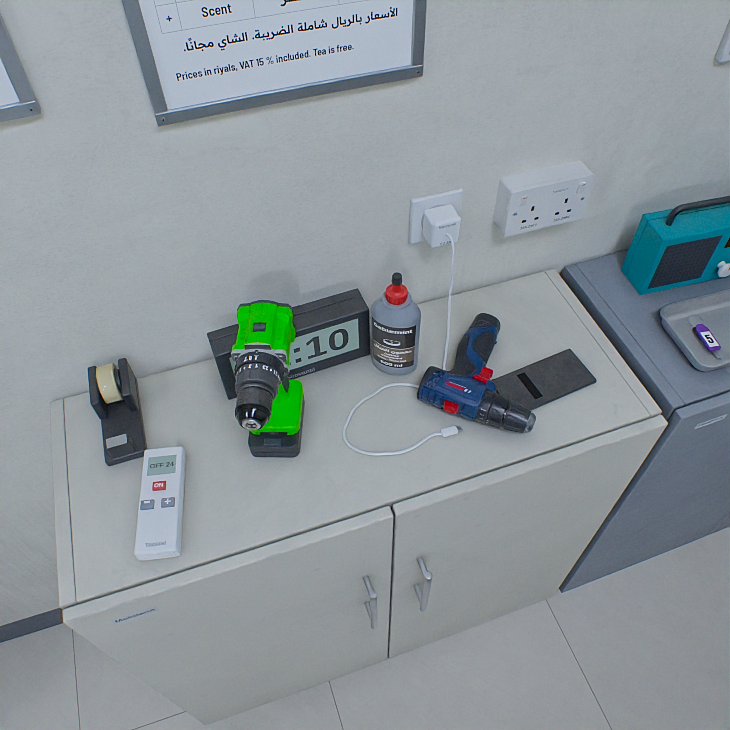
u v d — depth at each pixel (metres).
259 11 0.664
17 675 1.545
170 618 0.881
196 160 0.778
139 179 0.771
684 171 1.099
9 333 0.878
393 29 0.728
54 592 1.485
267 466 0.914
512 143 0.925
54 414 0.973
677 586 1.671
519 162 0.957
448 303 1.010
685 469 1.164
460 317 1.090
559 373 1.002
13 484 1.130
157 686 1.093
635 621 1.617
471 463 0.915
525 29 0.791
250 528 0.856
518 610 1.640
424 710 1.496
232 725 1.478
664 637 1.591
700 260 1.085
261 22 0.673
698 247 1.055
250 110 0.752
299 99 0.763
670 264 1.071
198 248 0.879
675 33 0.869
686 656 1.561
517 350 1.044
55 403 0.986
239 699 1.341
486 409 0.918
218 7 0.647
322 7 0.683
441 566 1.104
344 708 1.500
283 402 0.923
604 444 0.936
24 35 0.610
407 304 0.900
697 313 1.087
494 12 0.760
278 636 1.099
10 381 0.945
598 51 0.851
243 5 0.654
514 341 1.056
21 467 1.103
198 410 0.976
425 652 1.578
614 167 1.034
